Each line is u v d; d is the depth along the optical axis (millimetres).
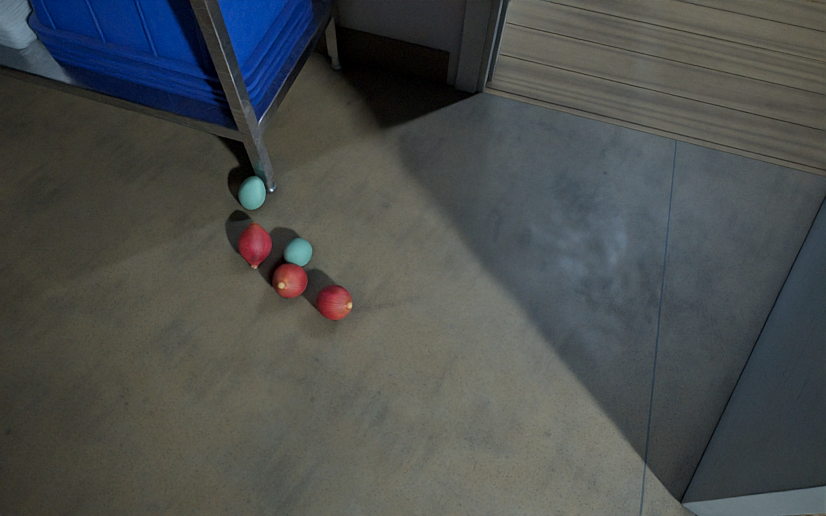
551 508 891
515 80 1380
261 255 1068
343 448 931
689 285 1099
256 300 1065
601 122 1315
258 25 1007
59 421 944
